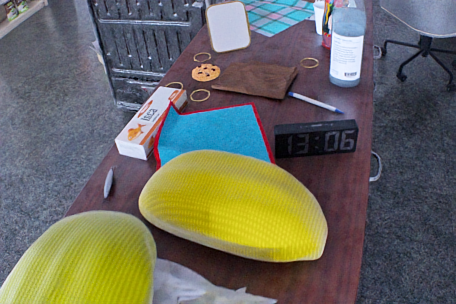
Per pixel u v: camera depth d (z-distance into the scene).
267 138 0.843
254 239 0.560
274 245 0.561
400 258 1.571
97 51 2.969
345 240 0.636
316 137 0.758
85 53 3.266
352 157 0.778
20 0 4.111
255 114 0.903
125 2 1.972
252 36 1.198
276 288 0.585
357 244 0.627
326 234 0.615
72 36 3.592
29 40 3.702
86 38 3.505
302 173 0.759
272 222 0.553
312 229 0.581
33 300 0.353
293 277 0.596
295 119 0.882
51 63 3.217
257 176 0.597
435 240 1.608
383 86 2.509
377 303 1.434
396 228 1.689
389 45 2.918
